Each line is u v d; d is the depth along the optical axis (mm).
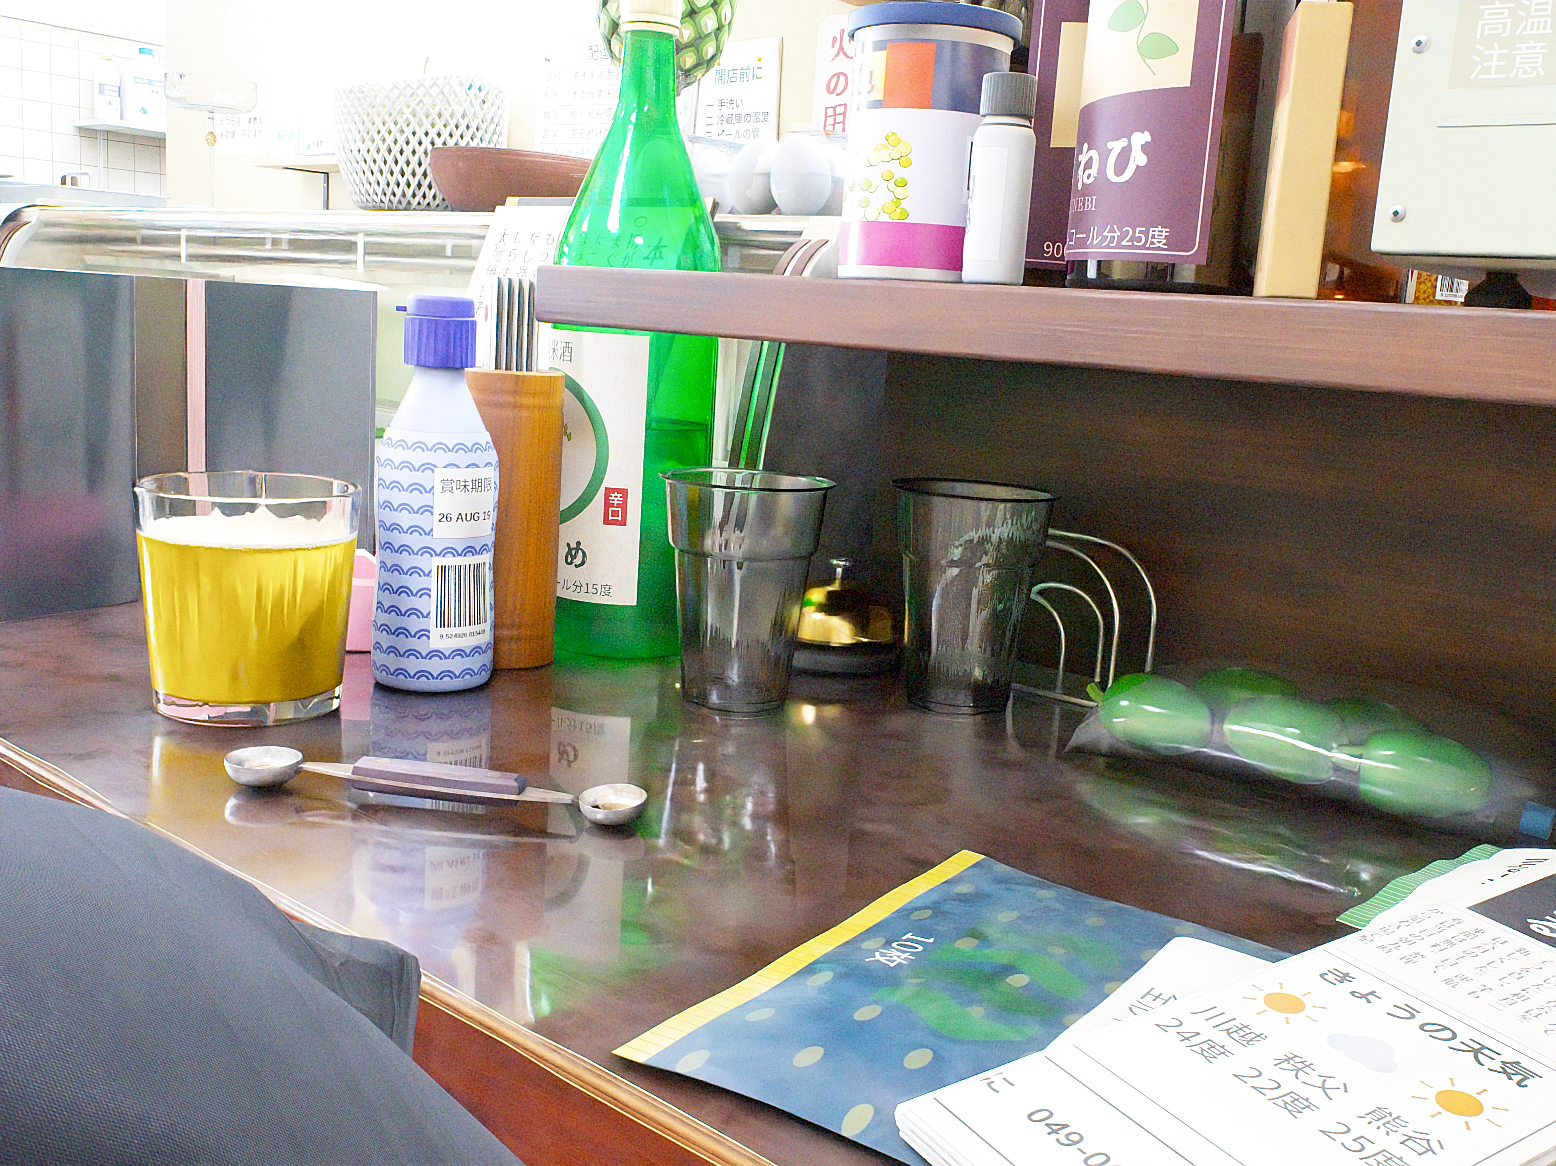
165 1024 85
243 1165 79
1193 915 554
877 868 580
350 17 3568
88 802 600
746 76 2779
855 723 787
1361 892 590
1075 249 588
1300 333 511
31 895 90
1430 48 484
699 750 720
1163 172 556
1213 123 550
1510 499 758
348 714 740
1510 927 474
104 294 908
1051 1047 406
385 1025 185
